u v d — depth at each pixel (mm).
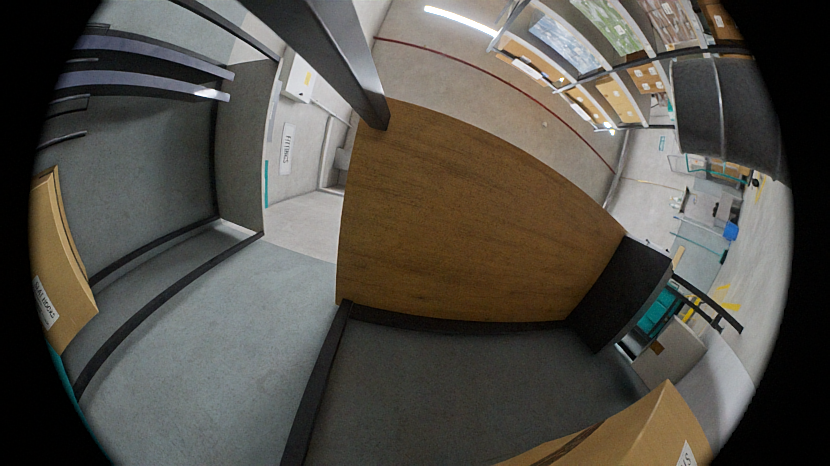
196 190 431
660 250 253
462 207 382
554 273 488
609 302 436
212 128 406
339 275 455
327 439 162
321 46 61
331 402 242
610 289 452
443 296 496
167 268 252
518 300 531
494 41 952
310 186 1622
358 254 426
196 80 190
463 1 1204
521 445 172
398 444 189
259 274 494
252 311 358
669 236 1015
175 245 343
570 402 260
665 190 1112
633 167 1844
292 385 241
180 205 356
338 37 59
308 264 663
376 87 157
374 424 223
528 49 882
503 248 432
